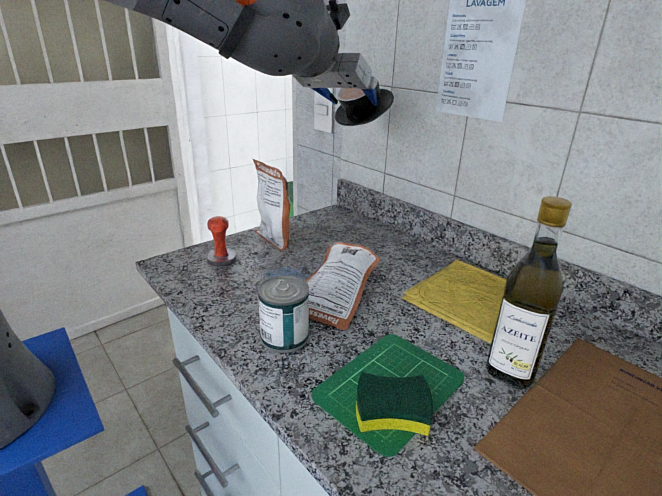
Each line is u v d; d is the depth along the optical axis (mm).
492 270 829
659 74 566
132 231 1948
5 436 629
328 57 641
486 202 821
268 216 896
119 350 1857
